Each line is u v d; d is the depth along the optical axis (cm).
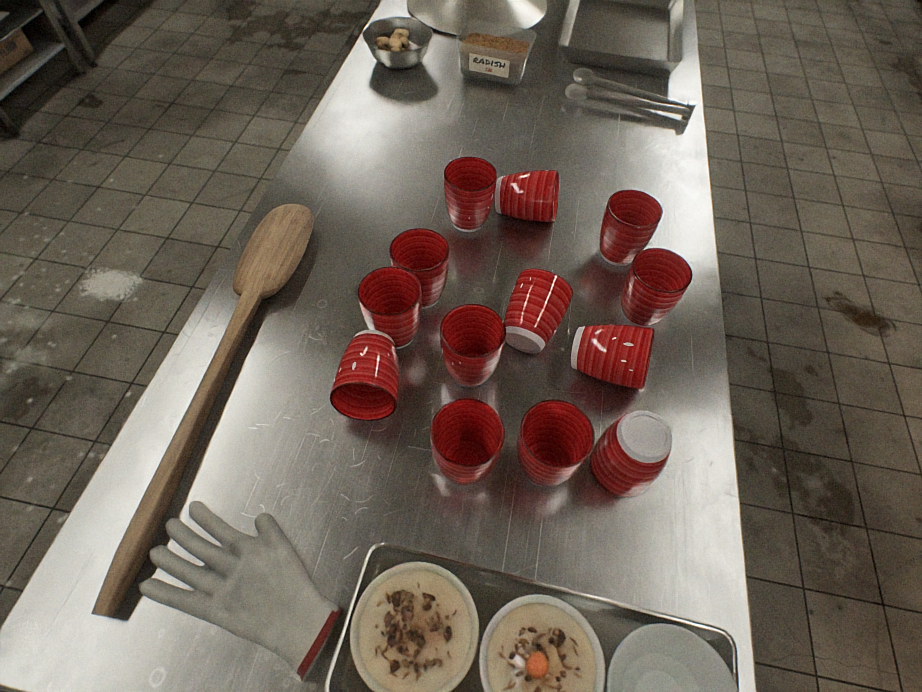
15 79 224.7
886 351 182.0
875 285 198.6
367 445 69.1
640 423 61.3
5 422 156.8
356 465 67.6
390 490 66.0
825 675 128.3
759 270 200.7
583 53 118.7
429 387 74.2
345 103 110.6
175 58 266.8
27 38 242.6
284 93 253.4
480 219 88.1
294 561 59.1
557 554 62.5
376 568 60.7
